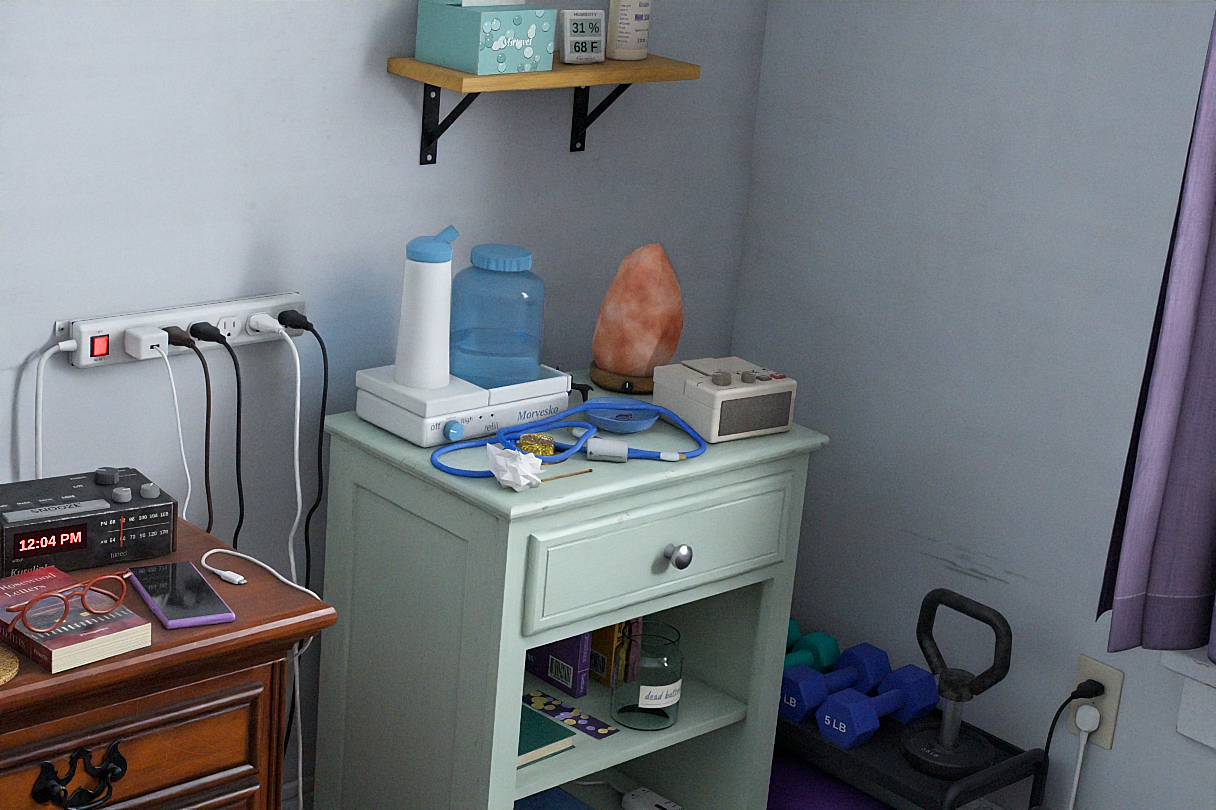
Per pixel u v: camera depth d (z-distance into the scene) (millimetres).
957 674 2736
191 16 2363
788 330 3062
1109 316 2646
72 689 1956
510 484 2328
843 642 3071
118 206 2368
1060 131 2660
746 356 3133
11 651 1980
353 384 2674
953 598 2711
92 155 2327
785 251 3043
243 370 2550
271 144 2485
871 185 2905
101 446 2442
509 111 2724
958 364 2837
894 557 2973
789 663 2951
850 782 3077
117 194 2362
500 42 2503
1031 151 2698
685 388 2580
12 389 2341
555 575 2377
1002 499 2815
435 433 2449
